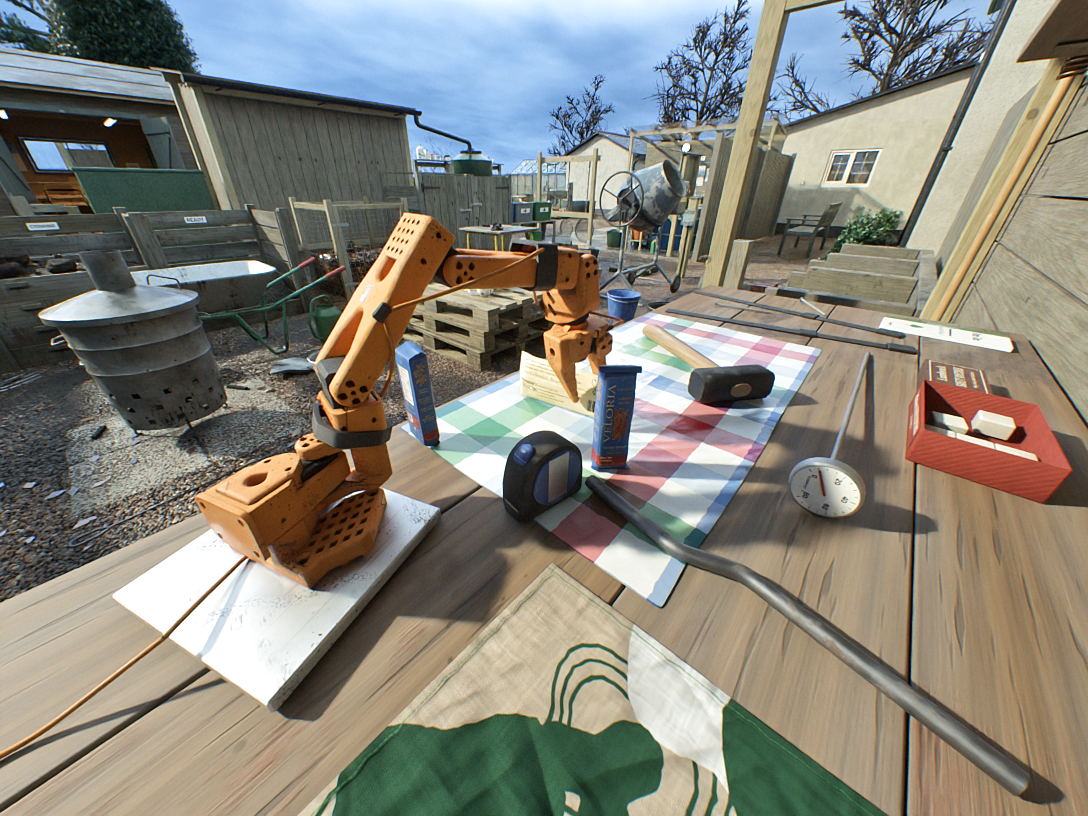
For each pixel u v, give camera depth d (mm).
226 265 2902
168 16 12259
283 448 1860
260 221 3867
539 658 238
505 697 219
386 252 281
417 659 238
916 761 198
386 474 319
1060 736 208
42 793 185
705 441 444
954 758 199
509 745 201
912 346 700
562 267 339
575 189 17843
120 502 1543
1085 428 476
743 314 890
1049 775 194
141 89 5630
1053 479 350
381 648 244
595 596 274
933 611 268
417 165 9003
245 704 217
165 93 5767
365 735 205
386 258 280
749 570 280
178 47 13091
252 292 2656
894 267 3336
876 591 281
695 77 30400
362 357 257
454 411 496
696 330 784
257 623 243
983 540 323
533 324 3122
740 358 659
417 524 314
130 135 7853
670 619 261
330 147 4976
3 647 242
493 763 194
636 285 4984
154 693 221
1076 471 403
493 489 368
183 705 217
